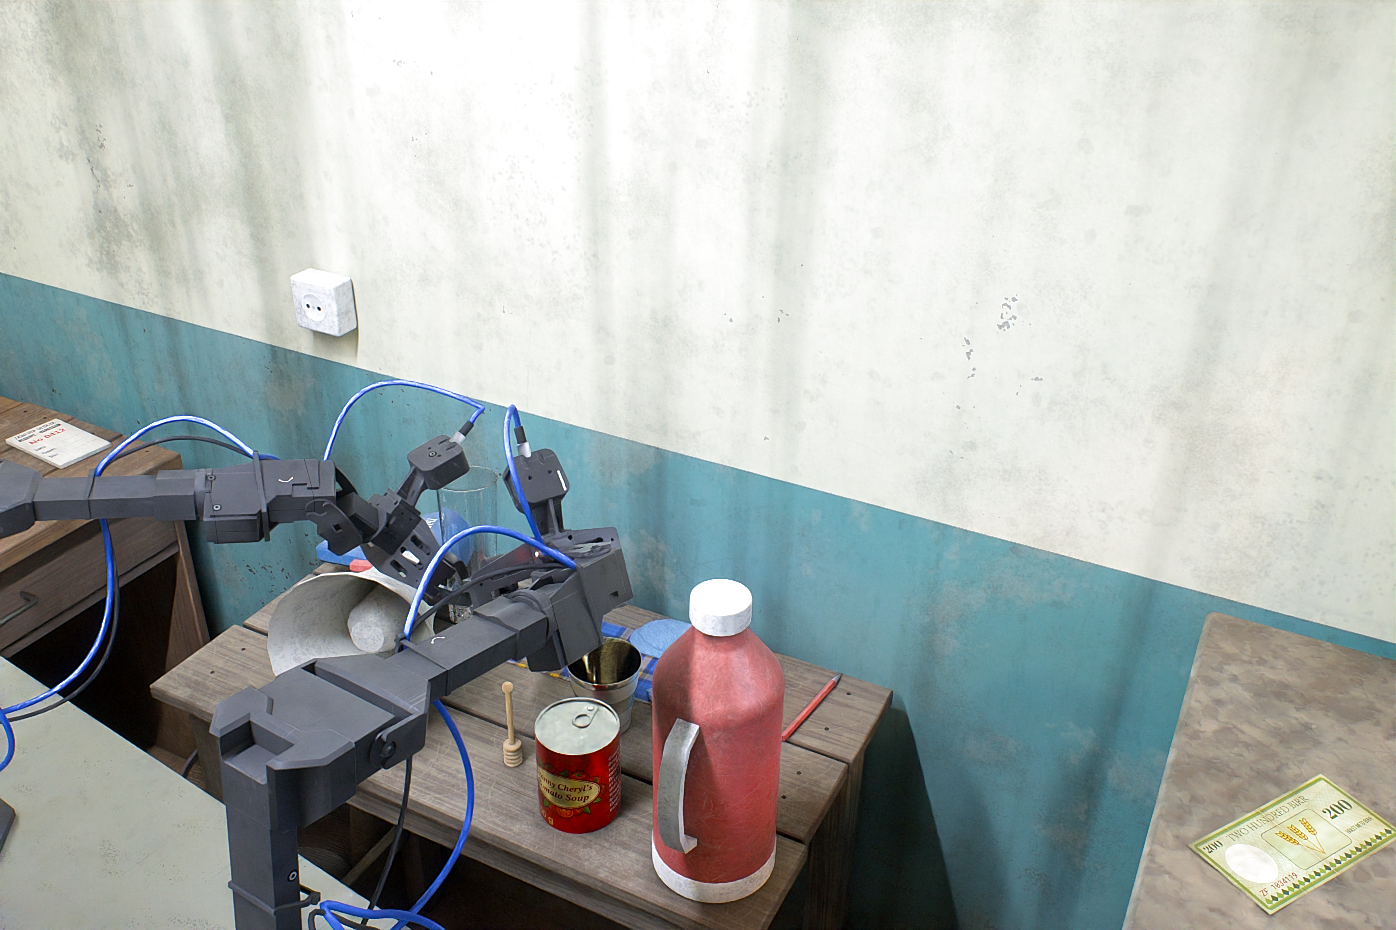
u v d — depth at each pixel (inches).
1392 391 44.61
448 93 57.87
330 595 57.90
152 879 48.21
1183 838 37.07
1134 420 49.47
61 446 75.46
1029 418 51.51
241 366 73.02
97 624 87.20
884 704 59.02
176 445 79.28
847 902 65.98
